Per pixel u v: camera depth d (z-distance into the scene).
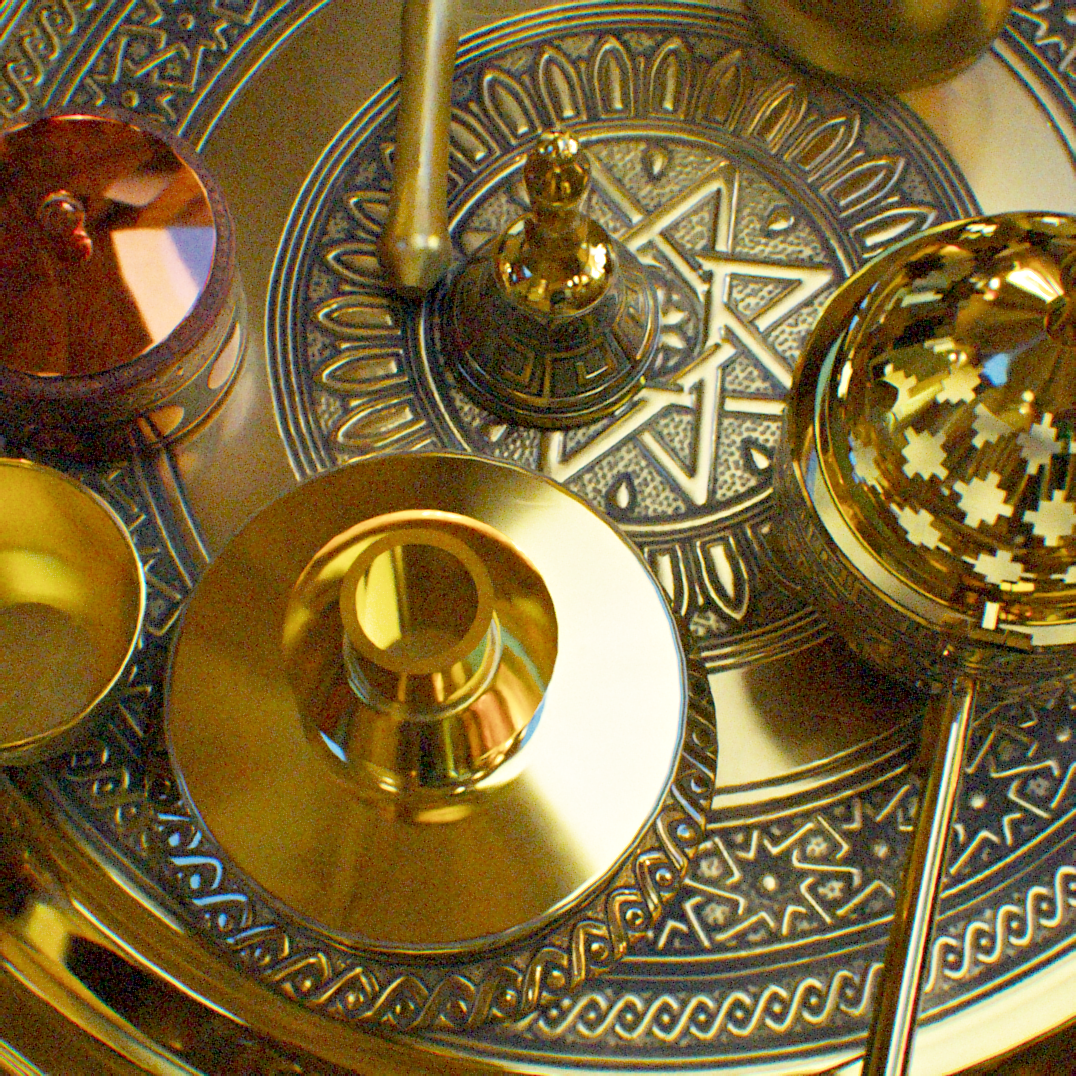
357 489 0.584
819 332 0.571
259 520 0.582
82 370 0.592
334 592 0.543
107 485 0.630
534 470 0.587
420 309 0.646
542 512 0.583
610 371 0.628
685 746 0.604
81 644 0.614
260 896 0.556
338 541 0.544
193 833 0.596
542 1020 0.589
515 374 0.626
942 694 0.566
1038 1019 0.591
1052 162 0.661
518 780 0.562
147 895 0.598
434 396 0.638
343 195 0.656
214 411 0.637
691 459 0.634
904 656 0.564
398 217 0.636
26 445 0.628
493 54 0.669
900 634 0.555
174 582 0.622
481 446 0.634
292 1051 0.586
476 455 0.588
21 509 0.595
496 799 0.560
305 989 0.586
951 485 0.520
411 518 0.546
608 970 0.593
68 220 0.586
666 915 0.597
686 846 0.598
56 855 0.601
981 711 0.614
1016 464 0.513
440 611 0.542
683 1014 0.590
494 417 0.637
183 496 0.629
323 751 0.563
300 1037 0.588
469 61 0.669
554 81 0.667
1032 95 0.667
